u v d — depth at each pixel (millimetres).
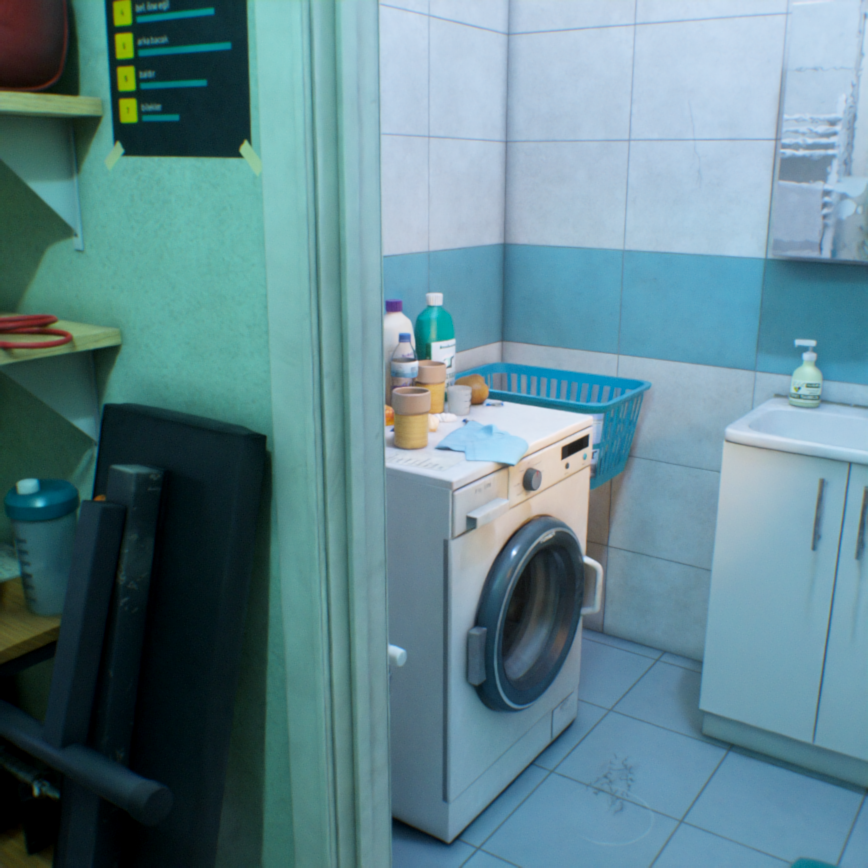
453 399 2399
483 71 2611
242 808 1360
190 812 1132
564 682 2366
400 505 1860
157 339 1230
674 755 2336
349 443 1125
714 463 2627
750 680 2264
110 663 1123
